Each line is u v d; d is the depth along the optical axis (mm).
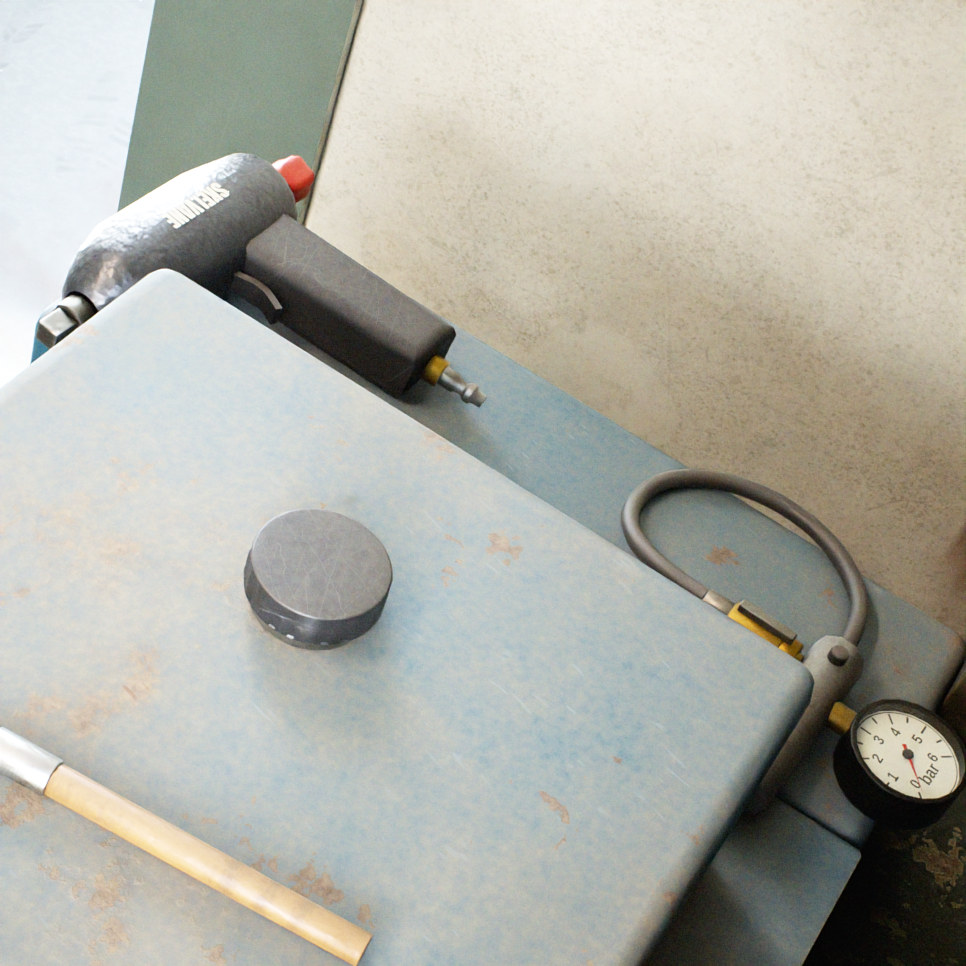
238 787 686
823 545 1045
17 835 650
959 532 1407
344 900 667
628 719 754
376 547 746
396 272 1482
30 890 638
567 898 691
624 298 1407
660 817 726
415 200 1433
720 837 734
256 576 721
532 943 675
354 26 1374
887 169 1256
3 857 643
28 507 745
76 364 801
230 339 835
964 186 1241
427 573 776
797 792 936
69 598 721
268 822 680
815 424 1403
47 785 655
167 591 736
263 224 1028
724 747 757
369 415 827
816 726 934
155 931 640
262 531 736
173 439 788
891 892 1108
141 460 776
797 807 934
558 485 1031
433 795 706
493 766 722
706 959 857
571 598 788
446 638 757
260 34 1400
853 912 1134
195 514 765
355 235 1477
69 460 766
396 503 797
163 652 716
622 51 1286
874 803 925
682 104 1291
